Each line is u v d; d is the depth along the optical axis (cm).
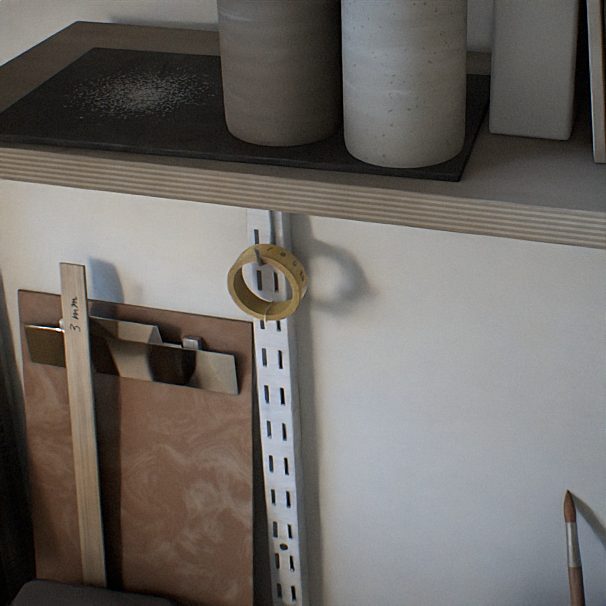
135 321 82.6
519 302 74.3
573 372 75.5
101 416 85.8
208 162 51.8
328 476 84.9
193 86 59.7
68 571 90.8
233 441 83.3
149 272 81.1
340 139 53.2
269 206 51.0
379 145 49.9
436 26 47.7
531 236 48.3
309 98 51.8
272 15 49.7
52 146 53.6
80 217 80.7
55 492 88.9
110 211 79.8
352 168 50.6
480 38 67.4
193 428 83.9
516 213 48.0
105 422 85.8
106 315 83.1
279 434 82.2
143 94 58.5
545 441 78.4
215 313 81.2
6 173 54.1
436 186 49.4
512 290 74.1
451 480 82.0
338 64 52.8
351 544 87.1
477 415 79.0
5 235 83.1
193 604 88.5
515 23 51.8
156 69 62.1
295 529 85.8
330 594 90.0
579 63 54.5
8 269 84.4
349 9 48.3
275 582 88.7
